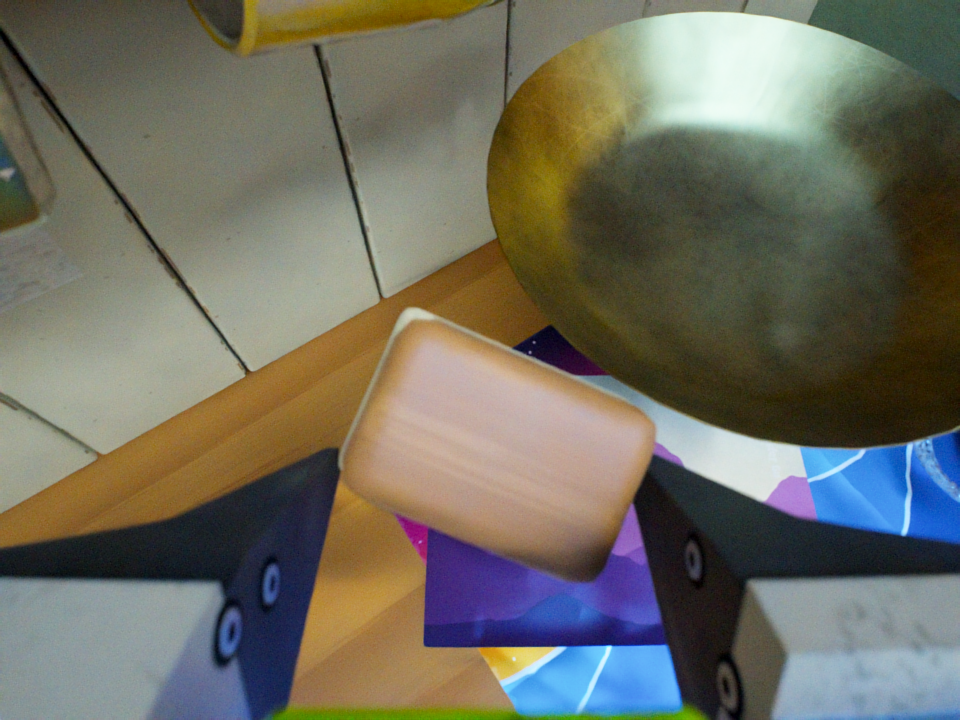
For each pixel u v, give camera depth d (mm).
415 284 401
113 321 275
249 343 345
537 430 109
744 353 222
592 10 305
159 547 84
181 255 270
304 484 111
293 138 259
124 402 320
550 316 186
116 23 187
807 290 240
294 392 364
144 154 225
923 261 229
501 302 394
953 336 203
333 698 287
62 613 69
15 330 248
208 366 338
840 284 237
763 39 258
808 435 172
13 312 241
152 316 287
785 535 87
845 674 64
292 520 102
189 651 66
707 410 181
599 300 228
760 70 262
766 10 398
